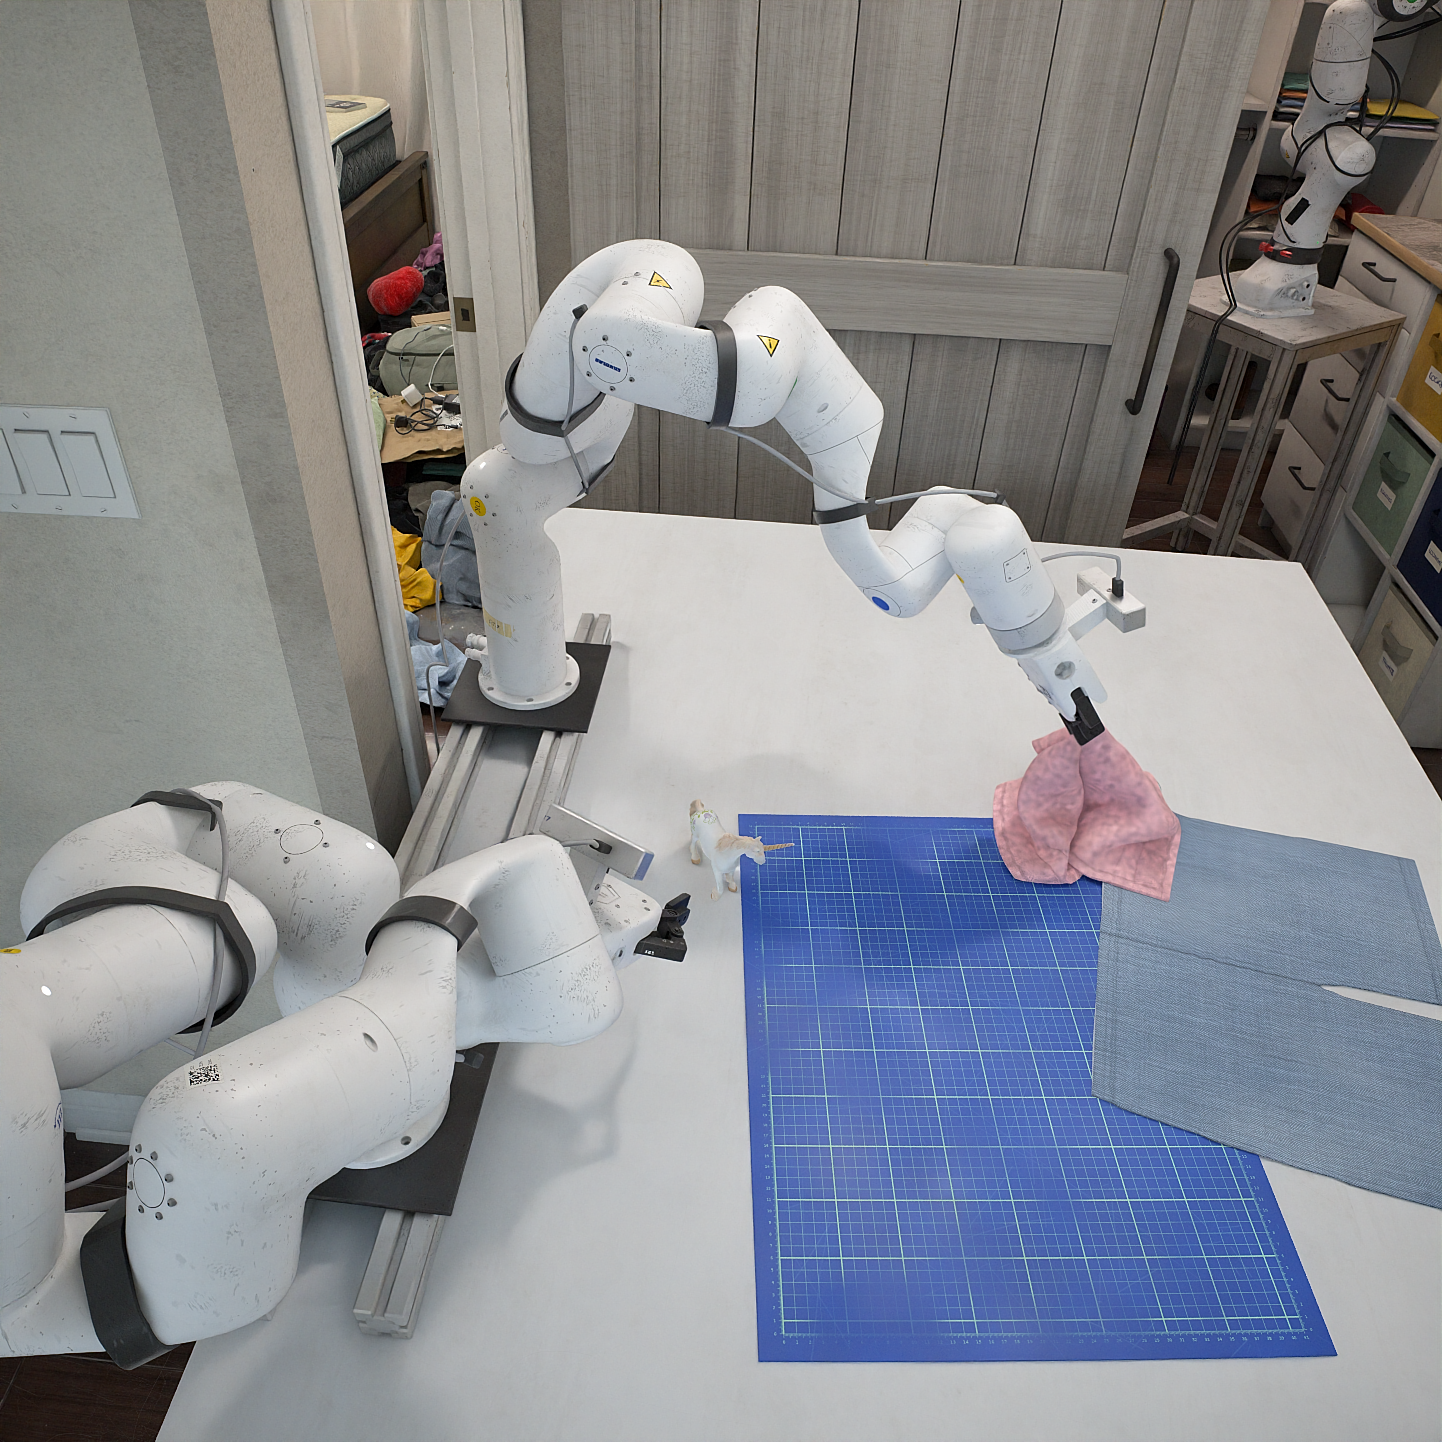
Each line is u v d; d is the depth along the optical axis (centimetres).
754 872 124.2
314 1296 87.5
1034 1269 90.5
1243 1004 111.6
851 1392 83.2
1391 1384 84.0
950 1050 106.8
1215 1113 101.7
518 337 198.1
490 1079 103.3
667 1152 98.2
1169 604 169.6
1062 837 124.0
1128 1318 87.5
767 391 95.6
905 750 141.4
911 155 178.3
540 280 199.5
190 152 88.2
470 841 127.1
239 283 94.6
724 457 213.2
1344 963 116.0
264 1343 84.6
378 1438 79.8
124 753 129.6
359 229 431.8
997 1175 96.9
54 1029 55.3
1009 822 130.6
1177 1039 108.0
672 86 174.5
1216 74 166.4
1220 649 160.7
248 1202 52.1
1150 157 175.8
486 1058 99.7
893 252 187.8
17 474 106.7
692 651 156.8
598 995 74.0
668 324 95.1
